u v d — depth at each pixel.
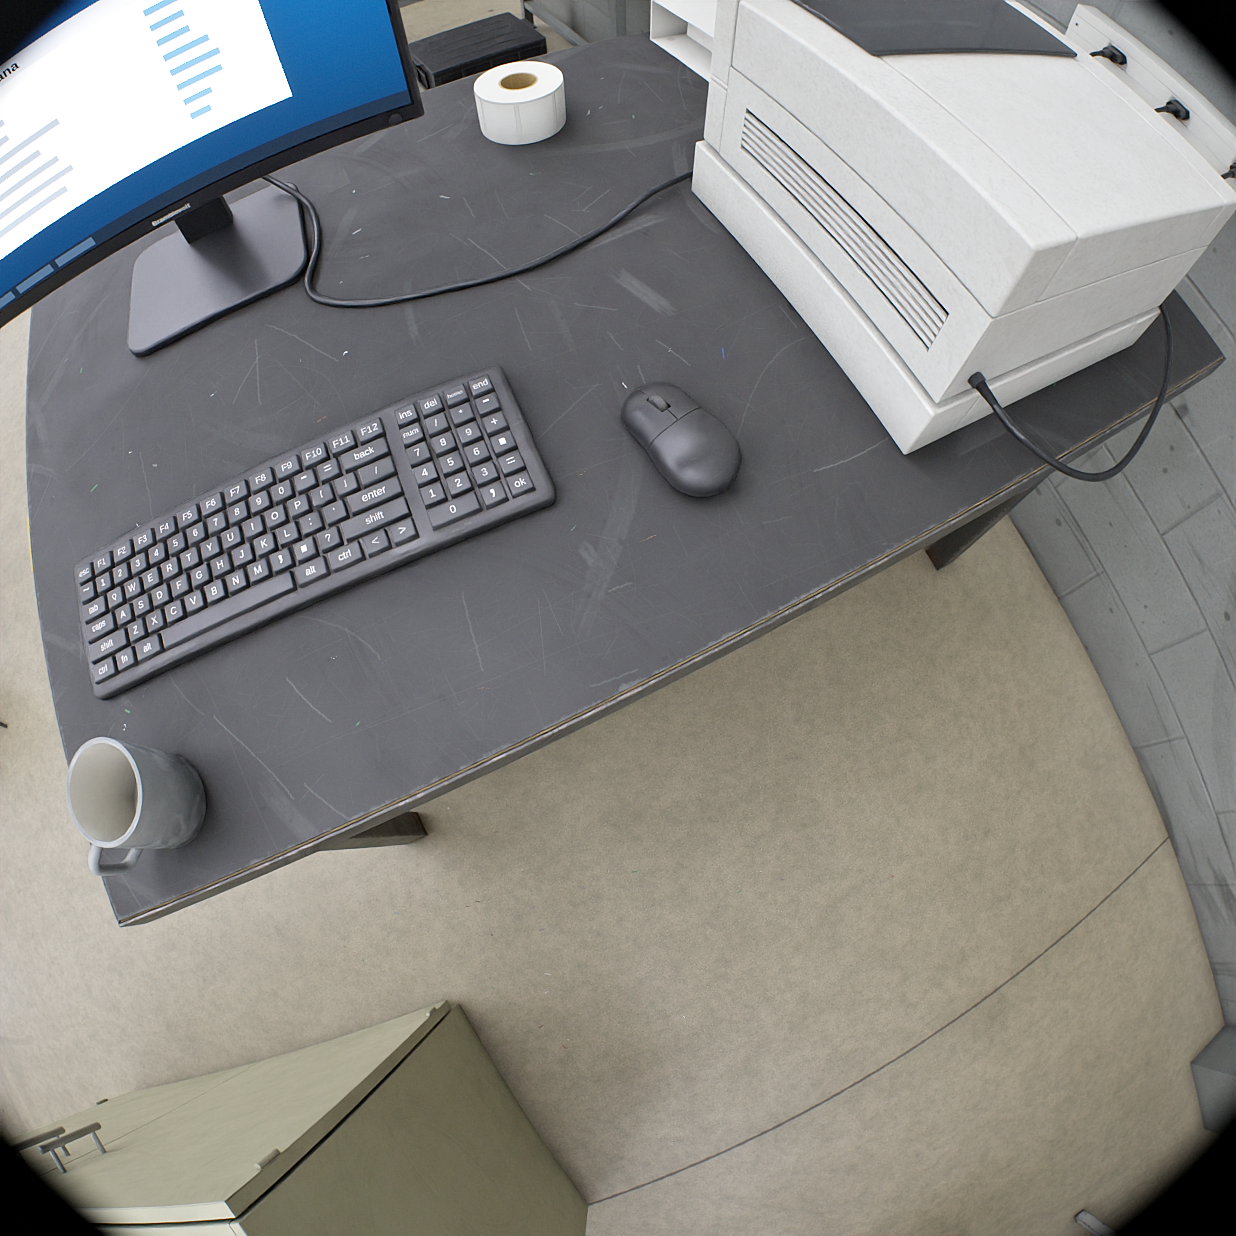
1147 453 0.994
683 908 1.258
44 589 0.553
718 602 0.542
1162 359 0.620
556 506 0.566
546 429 0.586
